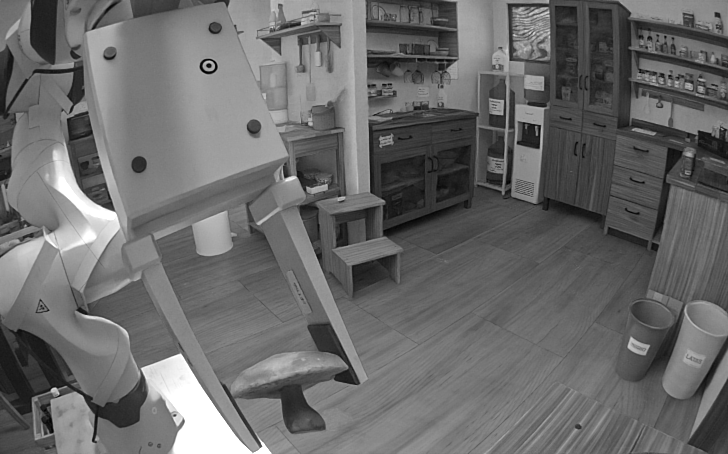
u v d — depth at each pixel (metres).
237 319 2.151
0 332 1.139
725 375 0.987
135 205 0.128
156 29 0.142
